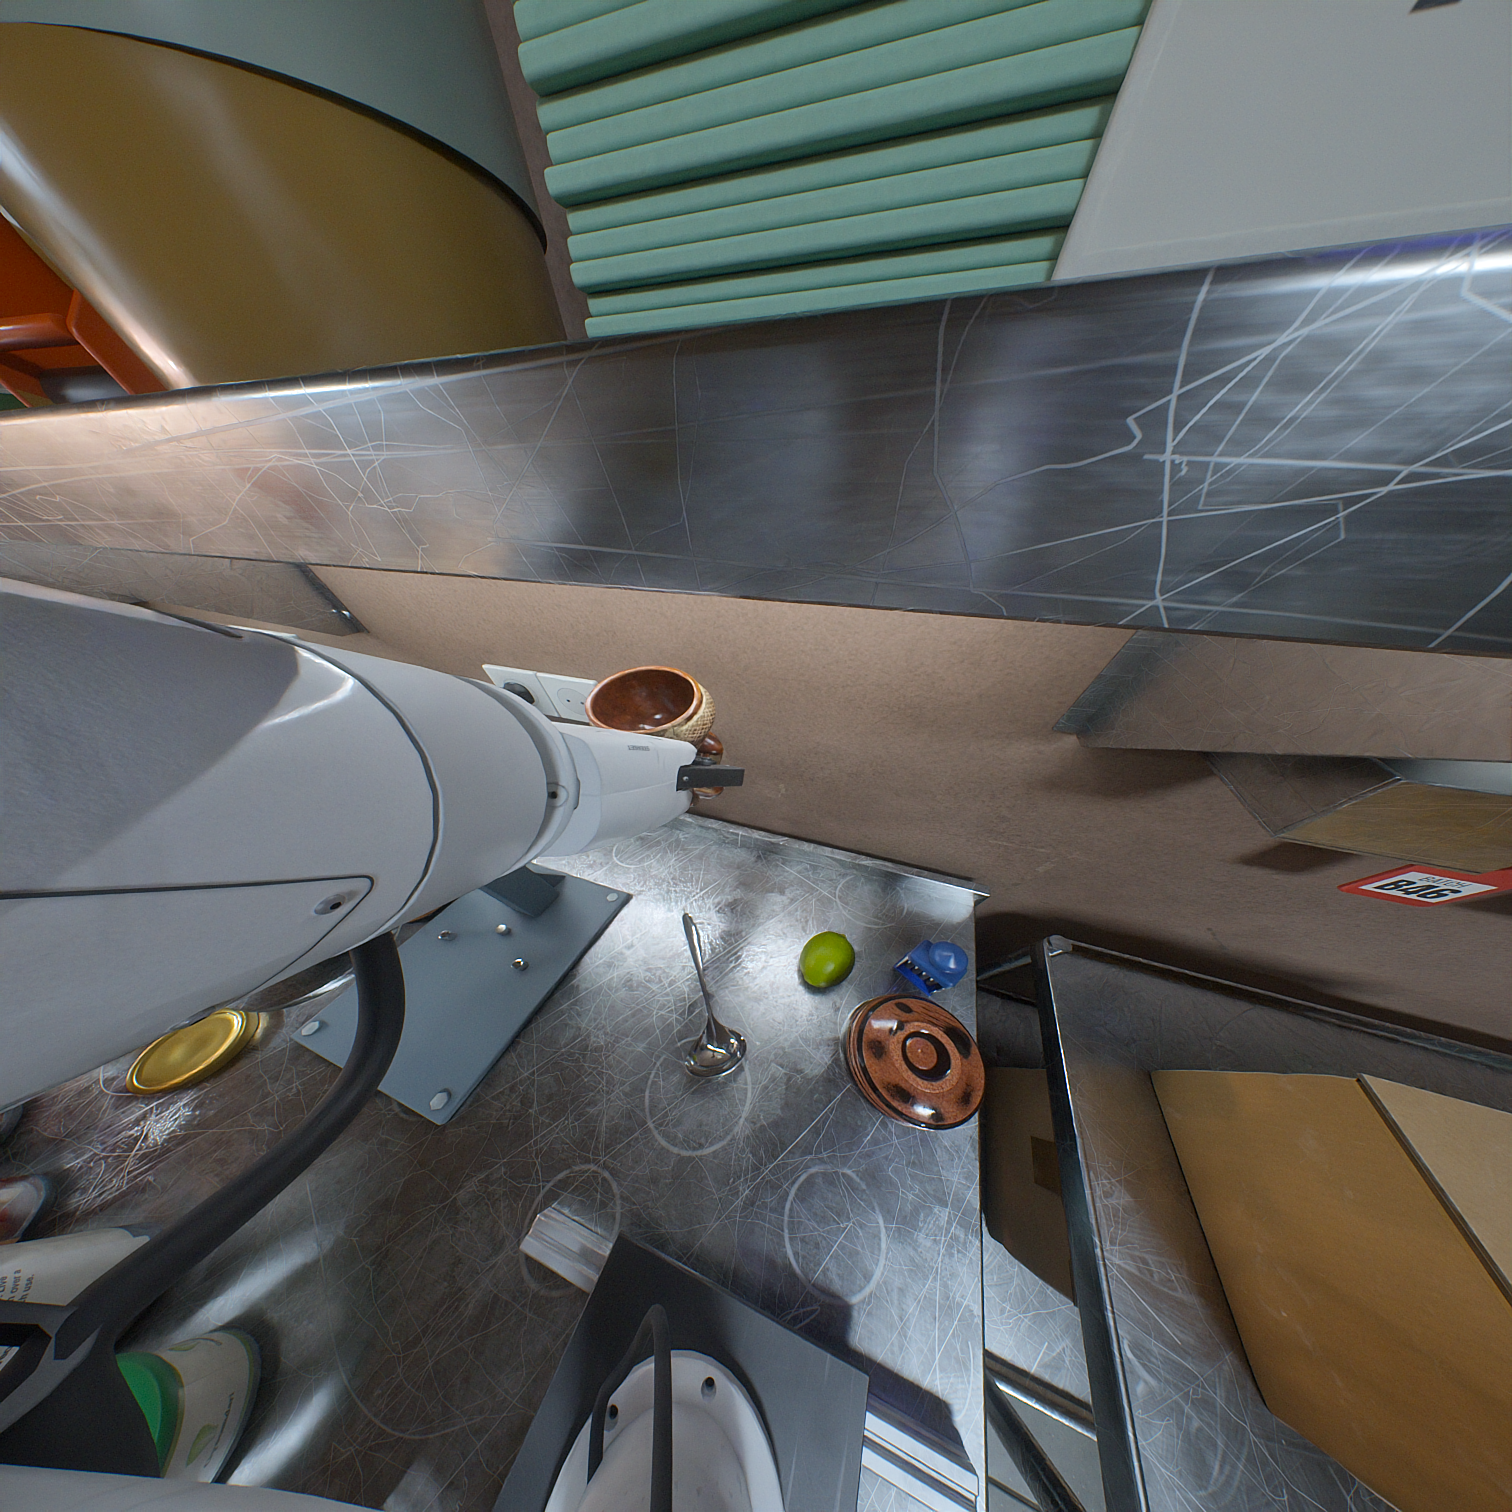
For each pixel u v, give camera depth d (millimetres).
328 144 67
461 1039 379
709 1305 249
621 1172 313
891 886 532
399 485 61
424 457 56
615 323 67
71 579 329
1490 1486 173
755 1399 223
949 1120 268
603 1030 394
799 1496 202
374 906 55
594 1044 384
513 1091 355
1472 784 156
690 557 55
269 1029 396
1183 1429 240
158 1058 368
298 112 64
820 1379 228
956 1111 271
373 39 64
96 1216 295
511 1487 204
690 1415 212
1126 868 404
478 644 455
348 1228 290
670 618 337
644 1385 222
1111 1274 286
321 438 59
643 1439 199
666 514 51
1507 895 293
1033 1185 440
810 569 51
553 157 56
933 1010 322
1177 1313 273
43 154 63
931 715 331
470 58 74
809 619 297
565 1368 231
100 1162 319
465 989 417
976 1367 243
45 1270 229
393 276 79
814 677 338
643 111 51
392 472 59
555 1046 383
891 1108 276
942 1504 202
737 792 533
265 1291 267
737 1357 234
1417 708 110
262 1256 279
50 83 58
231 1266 276
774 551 51
